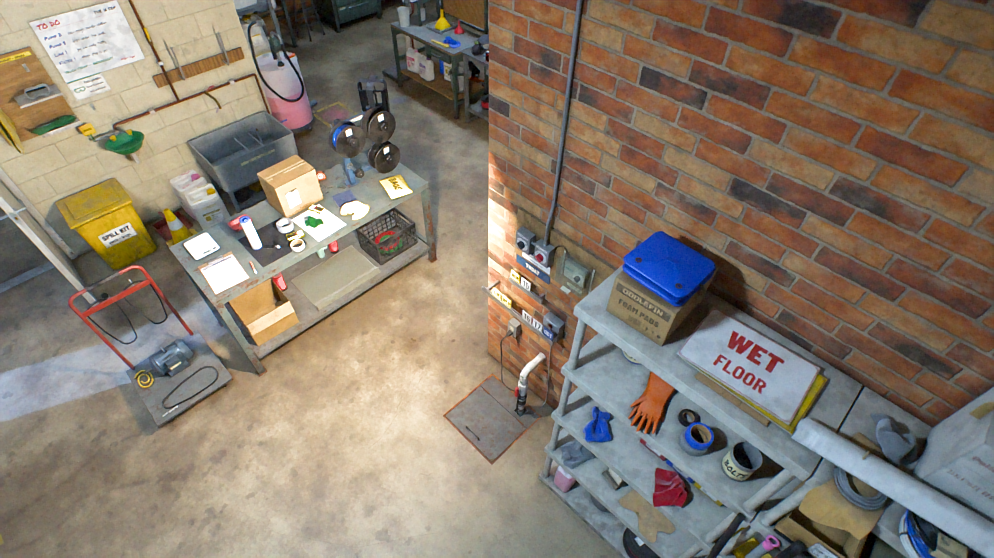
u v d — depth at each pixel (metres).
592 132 1.961
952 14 1.054
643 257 1.711
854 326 1.602
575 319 2.756
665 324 1.692
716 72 1.490
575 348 2.078
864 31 1.182
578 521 3.082
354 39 7.583
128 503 3.119
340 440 3.412
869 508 1.395
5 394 3.606
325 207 3.689
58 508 3.090
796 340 1.792
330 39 7.580
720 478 1.895
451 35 5.814
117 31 3.841
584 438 2.449
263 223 3.570
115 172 4.387
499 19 1.991
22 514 3.062
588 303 1.897
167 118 4.451
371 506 3.130
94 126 4.086
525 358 3.463
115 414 3.516
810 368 1.694
